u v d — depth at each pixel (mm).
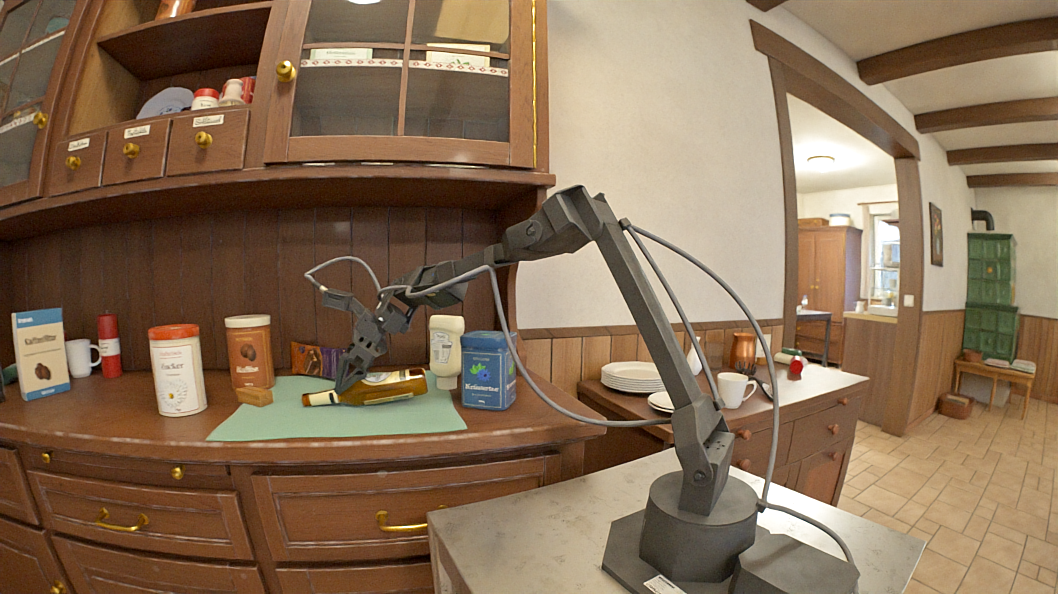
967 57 927
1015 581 511
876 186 4085
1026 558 560
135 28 496
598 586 362
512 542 445
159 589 457
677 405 389
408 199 895
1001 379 2197
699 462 347
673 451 691
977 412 2232
